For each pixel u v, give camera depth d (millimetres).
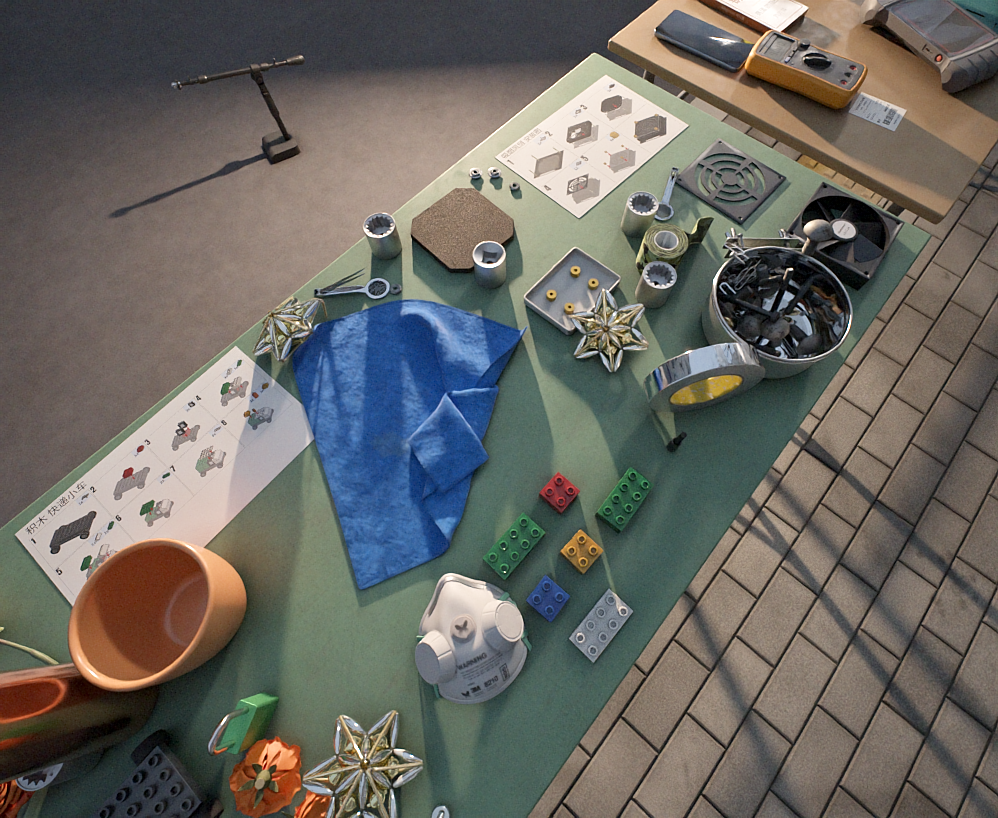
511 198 739
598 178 753
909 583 1220
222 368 631
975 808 1047
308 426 600
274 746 460
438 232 702
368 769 428
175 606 515
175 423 602
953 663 1152
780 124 797
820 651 1167
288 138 1764
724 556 1246
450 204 722
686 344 643
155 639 493
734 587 1217
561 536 550
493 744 475
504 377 625
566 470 579
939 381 1429
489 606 480
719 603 1203
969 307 1527
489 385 606
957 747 1089
